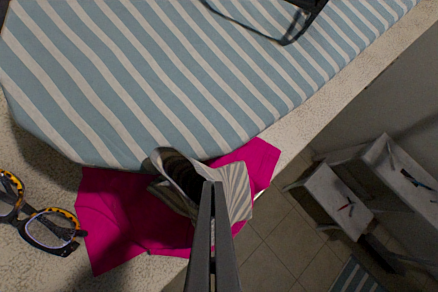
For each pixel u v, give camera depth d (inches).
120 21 7.47
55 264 8.91
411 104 29.49
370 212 40.65
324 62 8.72
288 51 8.52
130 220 9.22
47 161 9.83
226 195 7.02
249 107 7.52
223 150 7.01
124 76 6.96
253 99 7.64
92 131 6.32
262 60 8.17
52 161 9.87
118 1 7.66
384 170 31.95
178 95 7.14
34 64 6.53
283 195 48.63
